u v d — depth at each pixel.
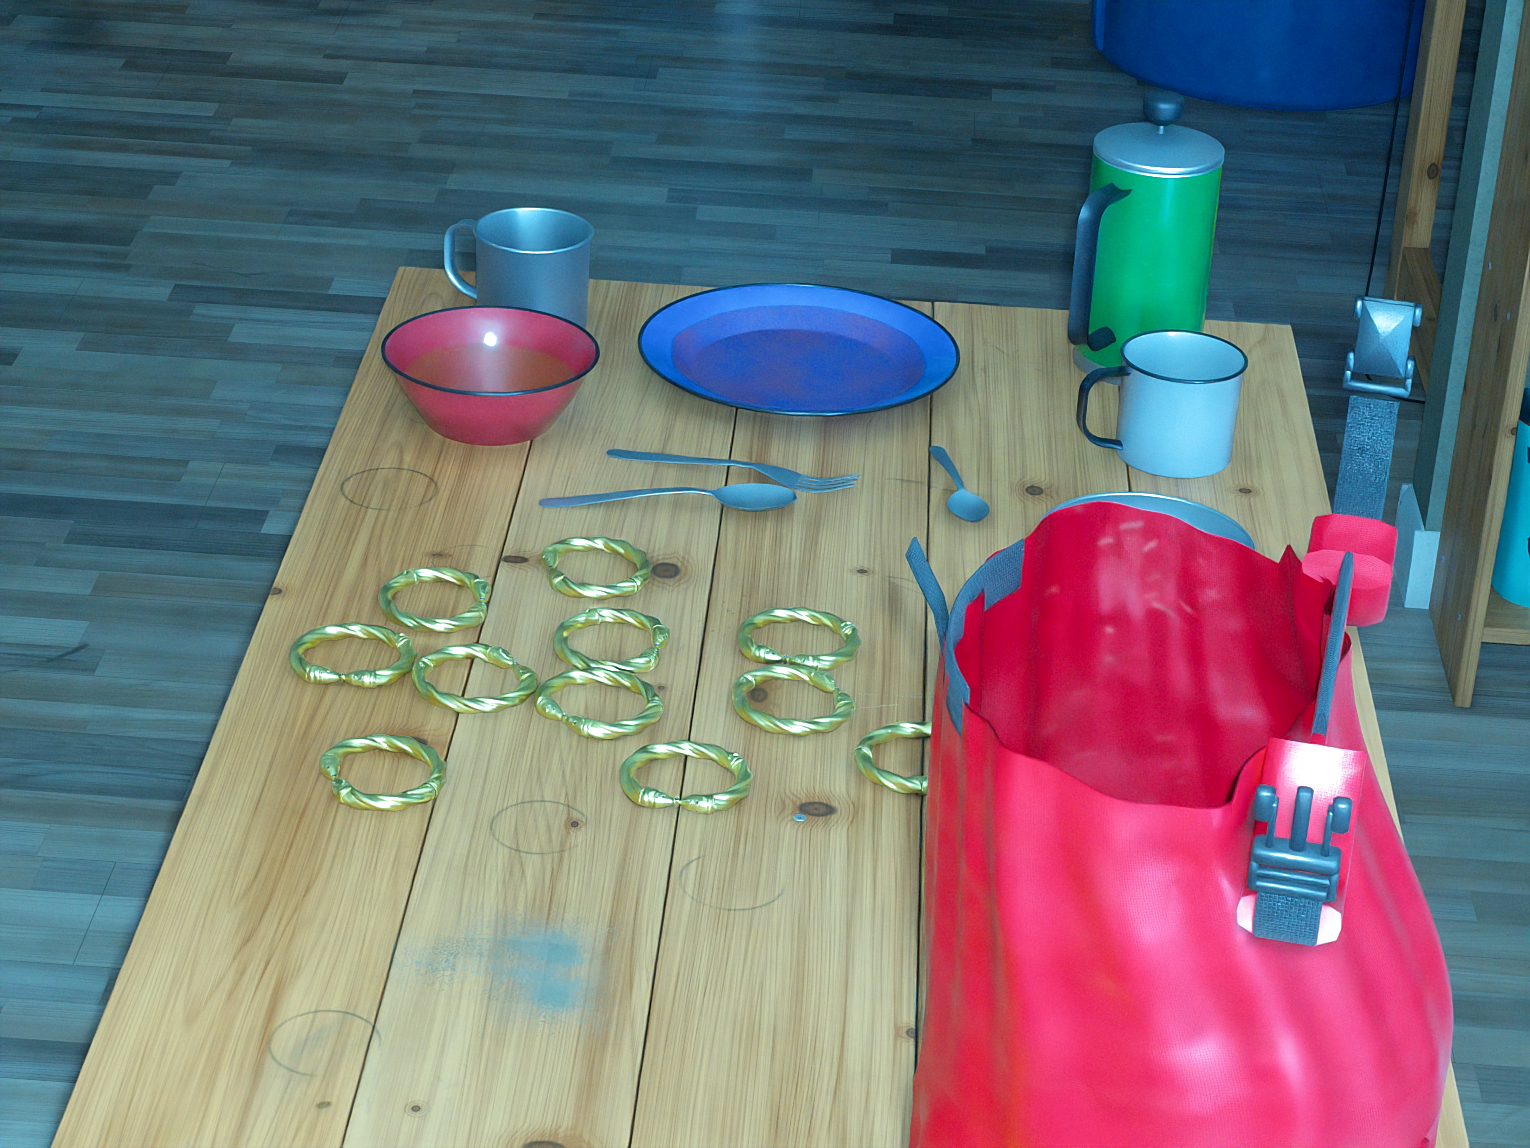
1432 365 3.889
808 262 4.746
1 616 3.715
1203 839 1.133
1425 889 3.358
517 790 1.991
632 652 2.147
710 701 2.096
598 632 2.169
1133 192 2.481
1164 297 2.516
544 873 1.912
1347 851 1.127
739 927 1.873
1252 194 5.073
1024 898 1.156
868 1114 1.725
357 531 2.279
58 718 3.525
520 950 1.842
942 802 1.223
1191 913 1.147
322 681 2.086
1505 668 3.778
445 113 5.216
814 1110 1.726
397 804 1.959
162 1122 1.690
